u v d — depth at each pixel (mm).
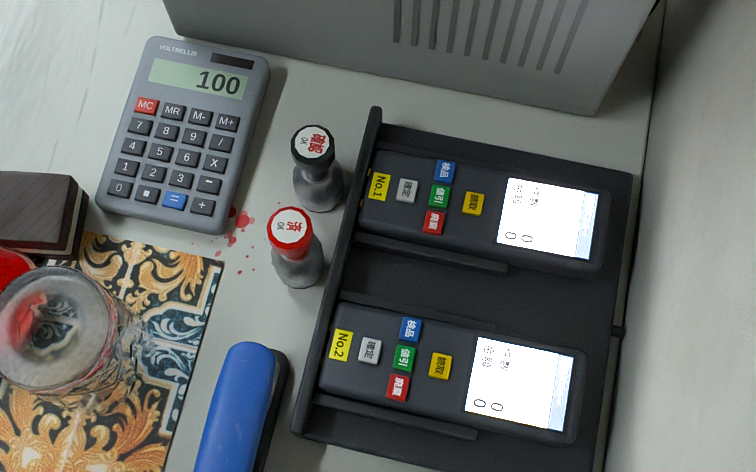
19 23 686
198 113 635
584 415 561
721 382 388
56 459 570
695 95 538
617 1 508
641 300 564
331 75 666
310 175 587
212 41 668
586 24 536
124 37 680
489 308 586
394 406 546
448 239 578
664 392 470
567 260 566
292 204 631
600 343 577
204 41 678
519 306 586
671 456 435
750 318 370
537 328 581
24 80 668
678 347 462
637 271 592
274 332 599
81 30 683
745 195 409
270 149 646
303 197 606
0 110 660
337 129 650
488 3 539
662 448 452
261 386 529
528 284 591
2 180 593
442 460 553
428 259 591
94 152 647
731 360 381
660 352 494
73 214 603
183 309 603
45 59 674
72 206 599
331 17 596
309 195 599
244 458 518
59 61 674
